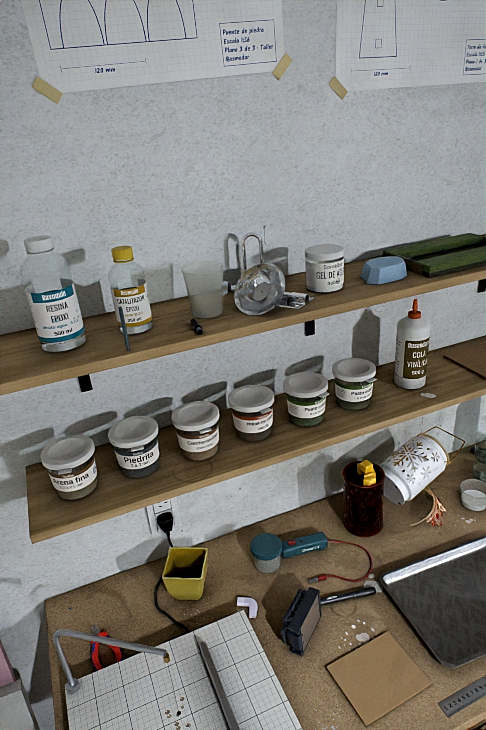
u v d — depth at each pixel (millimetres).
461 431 1527
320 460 1351
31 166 840
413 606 1088
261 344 1142
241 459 999
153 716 895
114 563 1224
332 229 1097
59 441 947
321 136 1008
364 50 973
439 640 1017
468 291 1318
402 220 1156
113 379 1040
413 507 1348
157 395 1092
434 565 1174
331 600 1105
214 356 1108
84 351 823
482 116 1130
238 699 908
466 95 1095
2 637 1184
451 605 1083
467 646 1002
